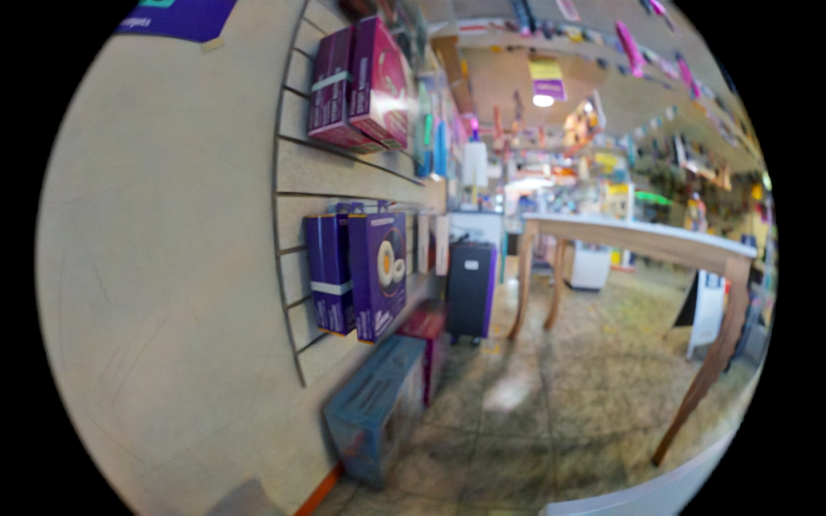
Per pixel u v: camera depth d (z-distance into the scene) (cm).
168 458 9.6
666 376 59.9
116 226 9.6
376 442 40.7
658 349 86.1
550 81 154.5
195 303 21.1
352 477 51.6
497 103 305.7
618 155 379.1
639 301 171.7
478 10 109.7
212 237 23.5
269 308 34.1
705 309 53.4
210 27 10.4
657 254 46.2
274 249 34.6
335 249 36.3
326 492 43.0
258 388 30.3
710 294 51.4
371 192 60.5
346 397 48.8
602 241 72.9
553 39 105.9
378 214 36.5
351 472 50.2
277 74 26.6
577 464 42.8
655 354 83.0
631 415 51.6
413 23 75.5
